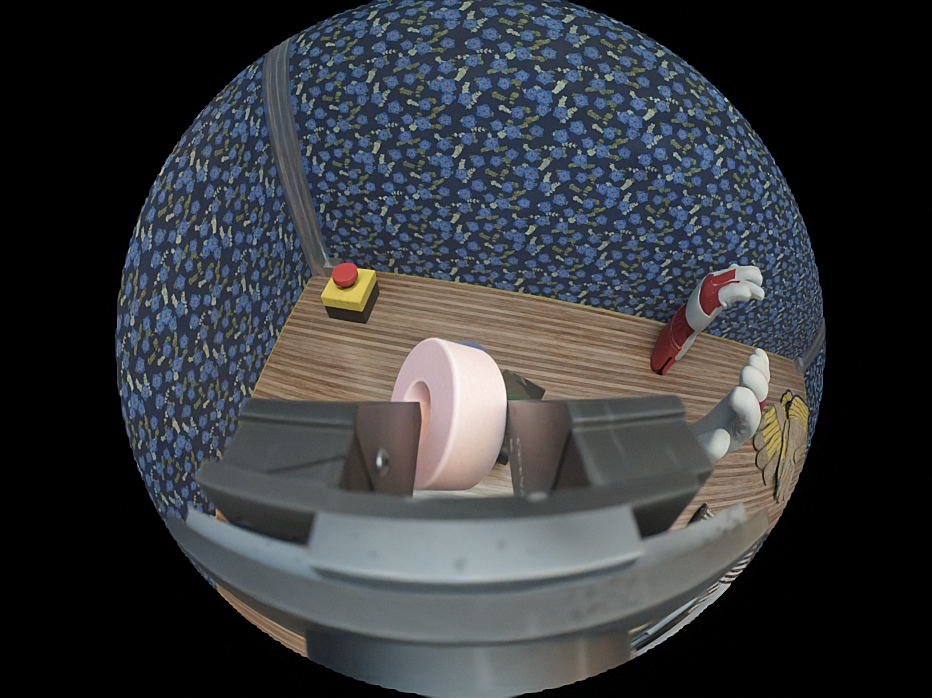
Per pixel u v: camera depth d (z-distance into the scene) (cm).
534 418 8.4
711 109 22.1
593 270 49.5
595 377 49.0
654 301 51.8
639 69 22.4
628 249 44.6
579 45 22.2
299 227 47.6
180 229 23.4
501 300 56.1
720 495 37.9
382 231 50.3
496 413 13.1
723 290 33.1
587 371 49.5
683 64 17.5
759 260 37.5
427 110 32.9
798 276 34.9
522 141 34.8
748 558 26.0
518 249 49.2
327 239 53.1
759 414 22.0
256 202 36.3
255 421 5.4
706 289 36.9
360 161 39.9
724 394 48.0
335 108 32.8
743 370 23.4
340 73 28.2
